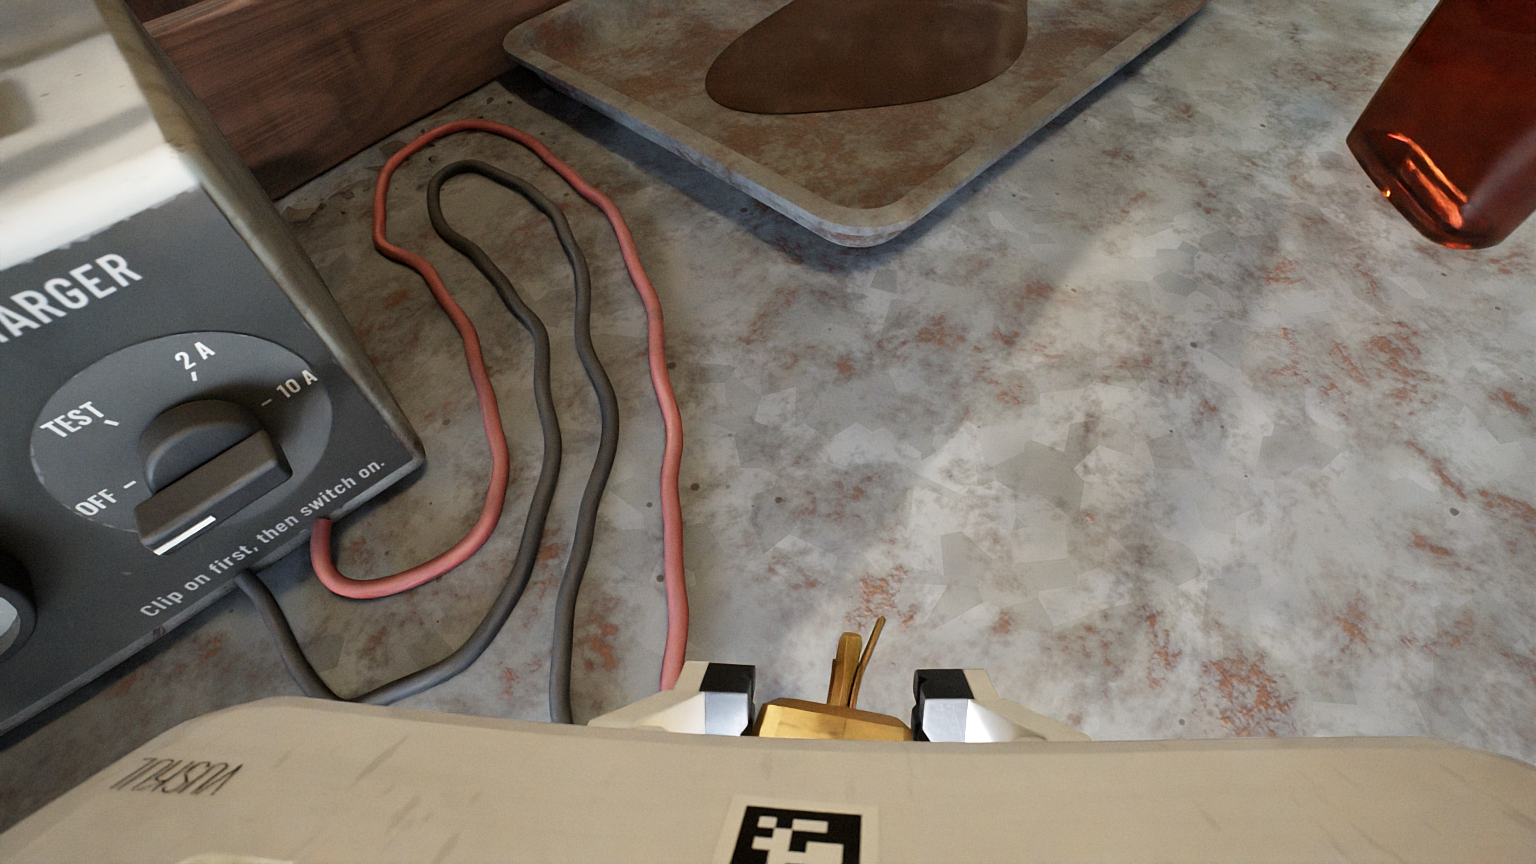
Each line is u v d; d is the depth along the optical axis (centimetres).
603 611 21.7
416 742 9.5
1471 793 8.3
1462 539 21.4
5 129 14.3
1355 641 19.8
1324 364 25.8
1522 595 20.3
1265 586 21.0
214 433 16.4
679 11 43.3
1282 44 39.9
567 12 39.2
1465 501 22.2
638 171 34.1
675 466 23.9
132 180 13.3
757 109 35.9
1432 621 20.0
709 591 21.9
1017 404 25.3
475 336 27.8
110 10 18.1
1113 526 22.4
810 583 21.9
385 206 33.7
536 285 29.9
